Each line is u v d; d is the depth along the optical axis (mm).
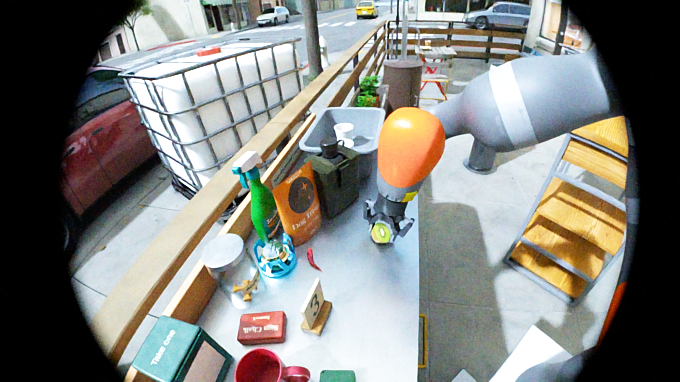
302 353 496
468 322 1328
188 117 1503
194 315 542
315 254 691
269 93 1930
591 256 1281
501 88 333
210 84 1534
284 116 1235
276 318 529
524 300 1390
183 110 1434
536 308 1342
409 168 468
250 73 1751
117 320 454
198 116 1521
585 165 1023
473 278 1537
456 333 1289
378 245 703
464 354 1202
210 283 595
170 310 481
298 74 2074
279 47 1917
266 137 1063
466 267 1602
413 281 612
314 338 519
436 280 1547
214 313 568
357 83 3016
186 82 1385
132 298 497
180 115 1476
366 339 513
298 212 659
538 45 4703
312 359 487
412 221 625
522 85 313
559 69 299
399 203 572
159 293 538
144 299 498
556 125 320
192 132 1563
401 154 452
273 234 714
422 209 2045
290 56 1970
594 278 1173
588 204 1304
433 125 425
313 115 1230
